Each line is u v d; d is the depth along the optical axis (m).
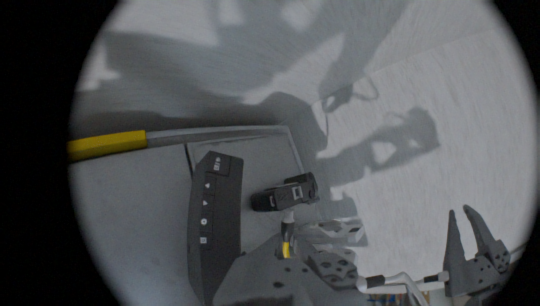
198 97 0.173
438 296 1.928
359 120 0.358
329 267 0.057
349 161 0.390
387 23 0.141
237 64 0.152
